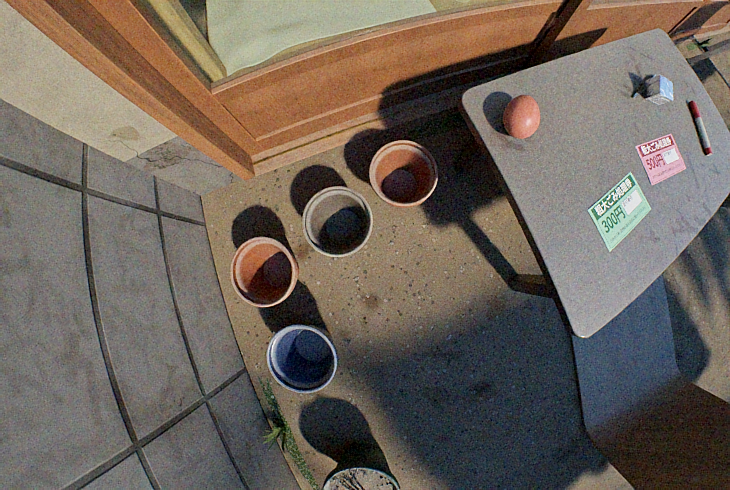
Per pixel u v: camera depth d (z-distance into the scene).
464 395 0.597
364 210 0.628
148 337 0.370
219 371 0.511
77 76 0.261
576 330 0.356
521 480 0.507
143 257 0.440
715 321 0.593
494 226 0.722
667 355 0.570
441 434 0.567
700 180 0.421
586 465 0.501
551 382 0.594
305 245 0.713
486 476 0.520
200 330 0.519
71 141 0.333
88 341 0.254
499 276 0.684
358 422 0.580
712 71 0.913
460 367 0.620
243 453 0.425
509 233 0.716
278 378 0.506
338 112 0.742
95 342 0.265
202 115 0.528
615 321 0.619
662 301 0.623
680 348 0.583
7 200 0.199
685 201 0.410
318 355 0.626
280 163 0.773
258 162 0.773
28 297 0.193
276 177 0.765
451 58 0.698
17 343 0.156
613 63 0.500
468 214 0.732
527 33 0.687
